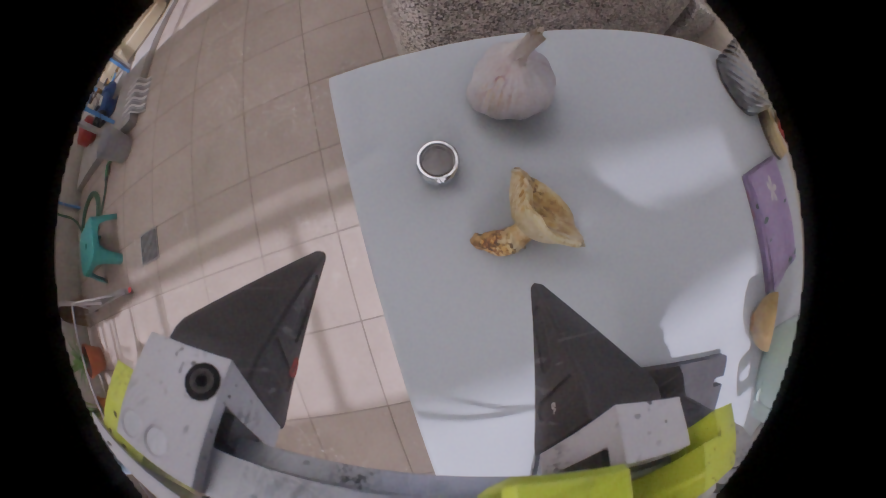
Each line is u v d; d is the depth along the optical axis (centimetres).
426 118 20.8
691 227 19.5
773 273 17.6
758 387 16.8
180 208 106.5
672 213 19.6
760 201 18.0
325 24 107.3
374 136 20.9
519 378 19.7
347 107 21.1
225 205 105.2
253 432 5.8
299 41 107.5
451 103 20.8
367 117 21.0
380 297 20.5
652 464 5.1
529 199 15.4
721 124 19.6
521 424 19.5
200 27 113.1
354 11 107.0
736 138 19.4
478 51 20.9
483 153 20.5
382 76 21.1
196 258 104.9
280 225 103.5
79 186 108.2
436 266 20.3
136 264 107.1
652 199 19.7
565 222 18.1
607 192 20.0
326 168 103.6
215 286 103.9
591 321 19.6
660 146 19.9
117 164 111.7
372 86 21.1
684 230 19.5
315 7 108.3
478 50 20.9
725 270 19.1
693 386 17.9
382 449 98.1
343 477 5.0
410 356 20.1
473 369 19.9
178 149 108.3
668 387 18.1
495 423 19.6
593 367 7.5
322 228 102.7
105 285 108.5
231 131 106.8
